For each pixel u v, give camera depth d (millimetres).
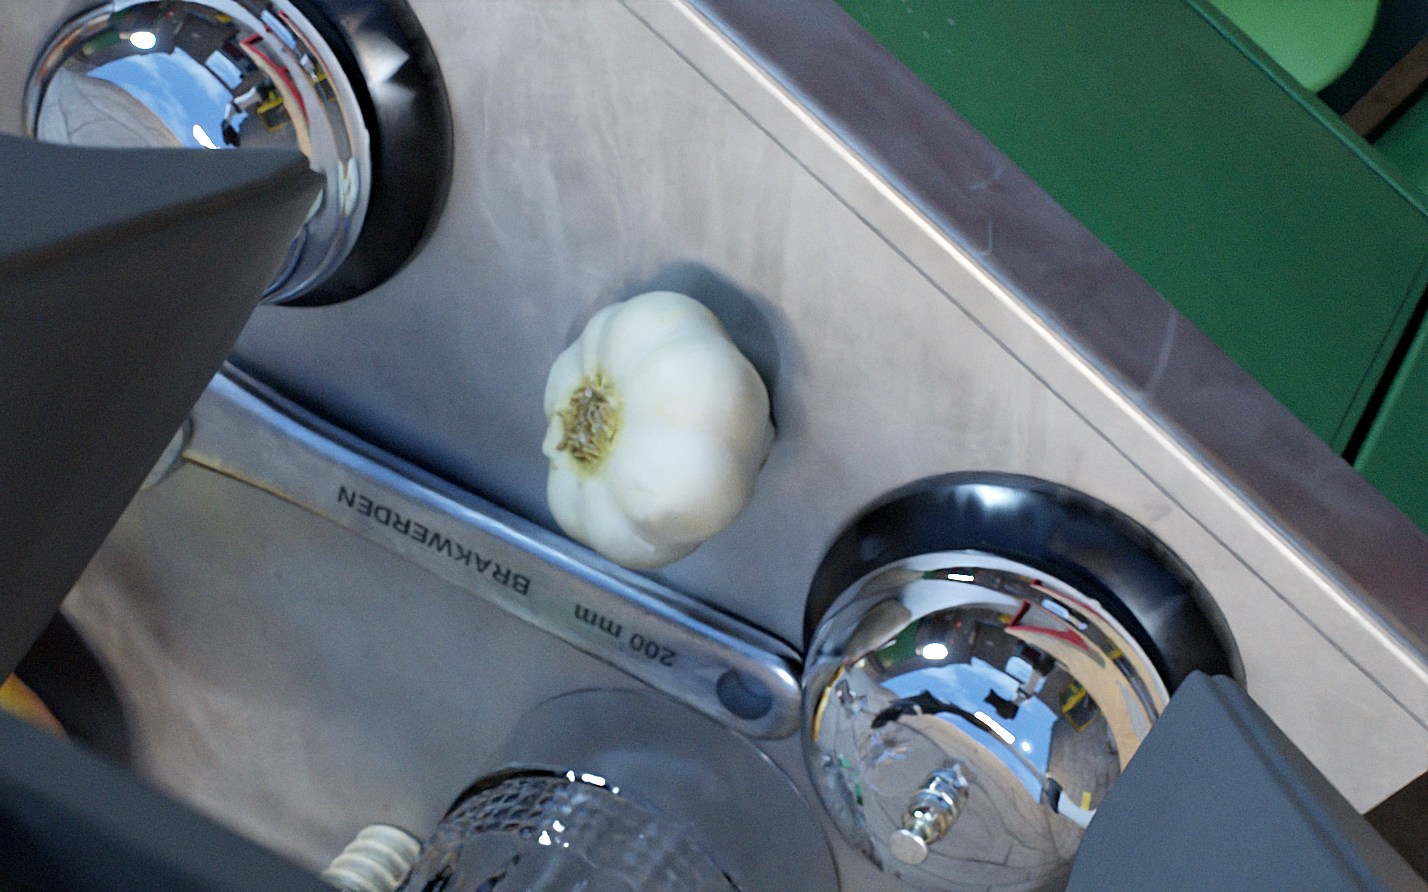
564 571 469
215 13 417
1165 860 119
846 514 444
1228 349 487
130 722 563
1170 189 516
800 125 410
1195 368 422
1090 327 411
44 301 78
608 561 470
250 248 109
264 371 492
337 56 433
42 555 103
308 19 424
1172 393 412
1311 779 114
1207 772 120
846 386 431
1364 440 499
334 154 426
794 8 424
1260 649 418
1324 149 572
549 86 429
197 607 534
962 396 421
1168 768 125
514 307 455
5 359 78
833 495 443
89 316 86
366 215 438
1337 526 415
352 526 487
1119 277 427
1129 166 512
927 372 422
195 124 413
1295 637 414
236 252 106
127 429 105
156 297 95
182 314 102
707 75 413
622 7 415
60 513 102
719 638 461
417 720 520
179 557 529
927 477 432
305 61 421
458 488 478
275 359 489
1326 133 579
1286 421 428
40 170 89
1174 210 511
